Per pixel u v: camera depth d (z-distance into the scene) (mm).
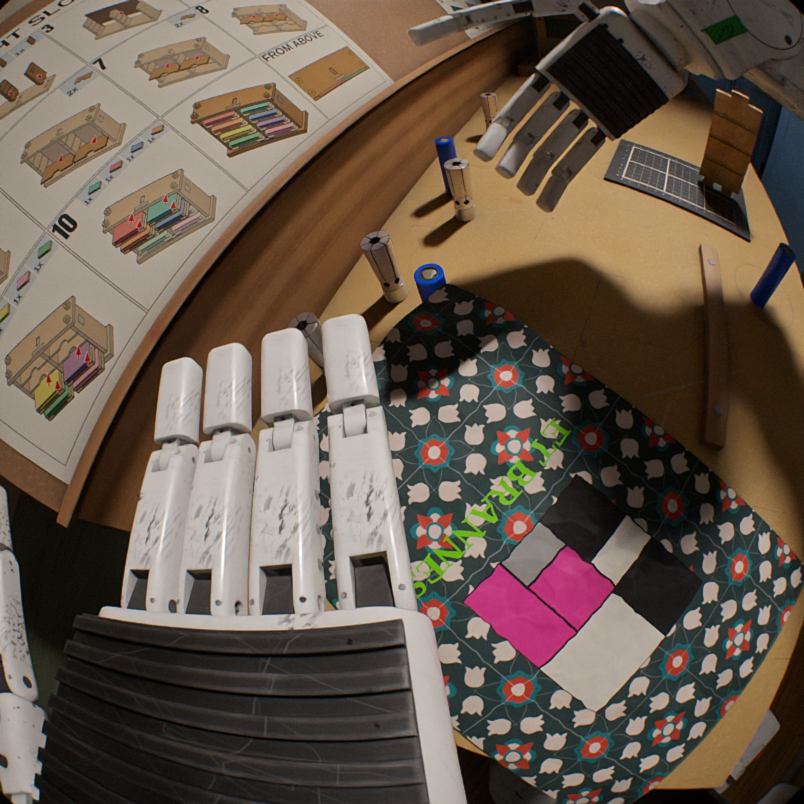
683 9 56
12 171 85
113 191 137
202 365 209
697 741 89
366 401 98
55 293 126
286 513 75
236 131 180
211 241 184
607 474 189
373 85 244
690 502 164
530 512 193
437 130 357
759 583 123
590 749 116
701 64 88
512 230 292
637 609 150
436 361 249
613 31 109
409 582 64
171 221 166
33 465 122
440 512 207
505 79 485
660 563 156
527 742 130
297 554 69
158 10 105
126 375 151
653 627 141
